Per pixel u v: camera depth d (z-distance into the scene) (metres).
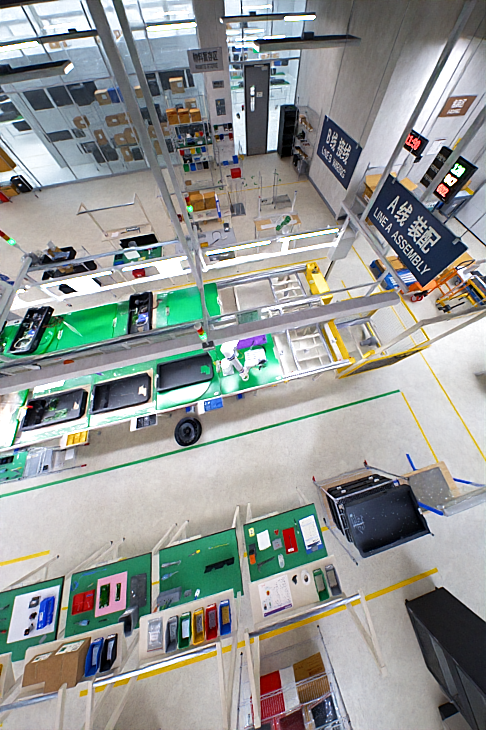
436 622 1.913
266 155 7.463
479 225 4.986
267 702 1.774
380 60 3.286
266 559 1.894
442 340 3.776
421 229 1.160
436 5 2.577
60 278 2.252
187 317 3.194
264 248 5.069
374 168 4.205
